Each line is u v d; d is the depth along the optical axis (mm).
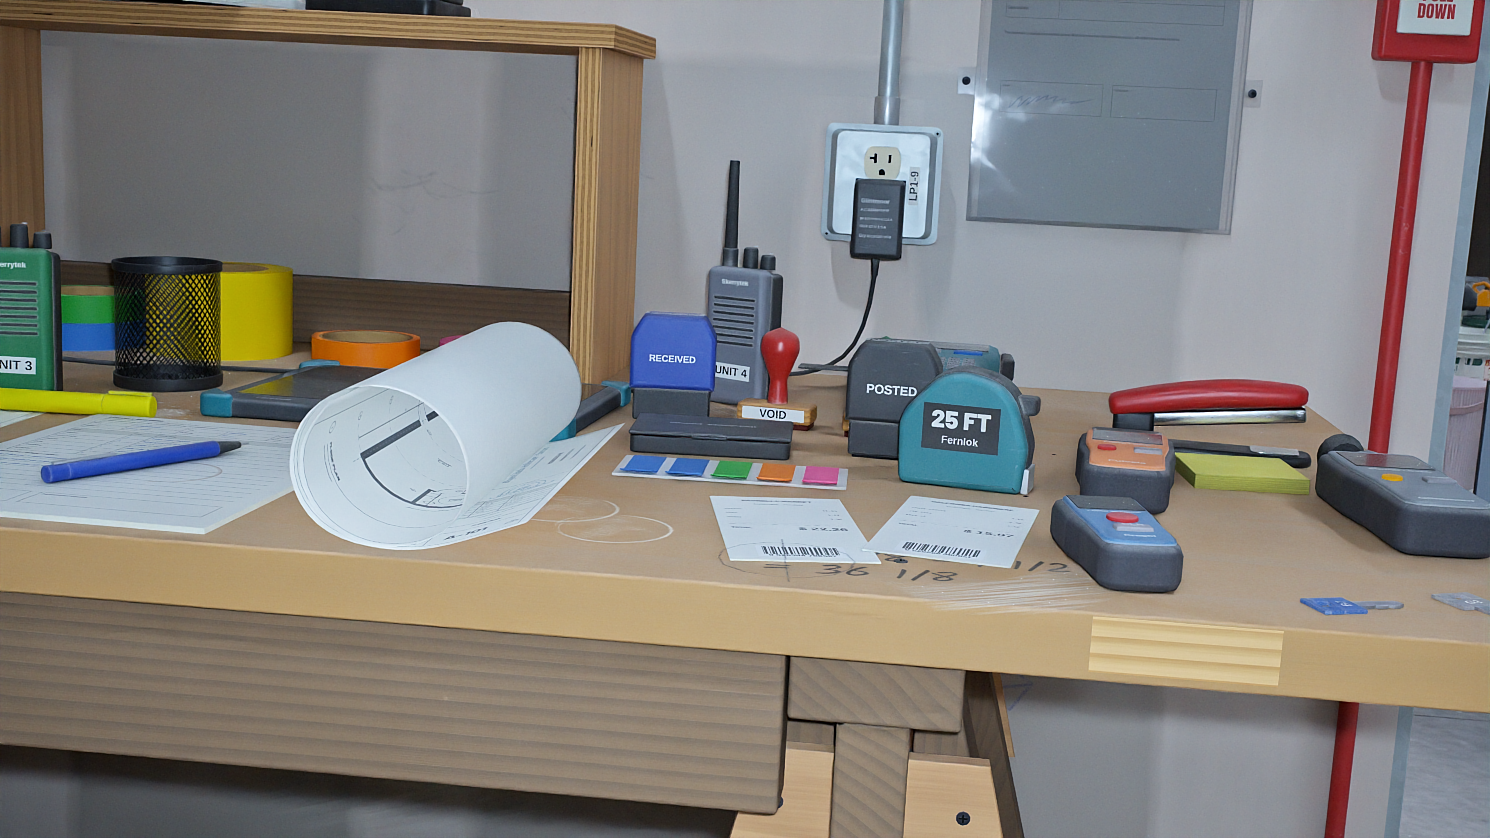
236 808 1712
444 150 1578
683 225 1565
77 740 897
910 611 823
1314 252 1504
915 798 893
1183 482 1141
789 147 1543
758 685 850
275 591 858
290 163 1597
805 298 1563
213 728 887
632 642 843
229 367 1412
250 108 1593
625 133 1471
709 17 1531
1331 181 1493
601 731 863
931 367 1147
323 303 1589
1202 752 1590
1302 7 1472
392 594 851
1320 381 1522
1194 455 1188
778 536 929
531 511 886
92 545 865
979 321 1549
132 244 1628
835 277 1556
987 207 1526
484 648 863
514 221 1582
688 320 1251
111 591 868
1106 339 1539
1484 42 1460
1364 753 1572
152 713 890
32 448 1050
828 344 1567
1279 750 1581
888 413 1158
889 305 1555
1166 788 1600
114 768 1720
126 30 1497
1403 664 800
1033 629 817
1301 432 1372
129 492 946
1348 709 1547
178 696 887
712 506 998
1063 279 1534
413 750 877
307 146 1593
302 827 1708
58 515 887
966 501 1047
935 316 1553
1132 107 1499
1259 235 1508
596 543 897
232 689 883
